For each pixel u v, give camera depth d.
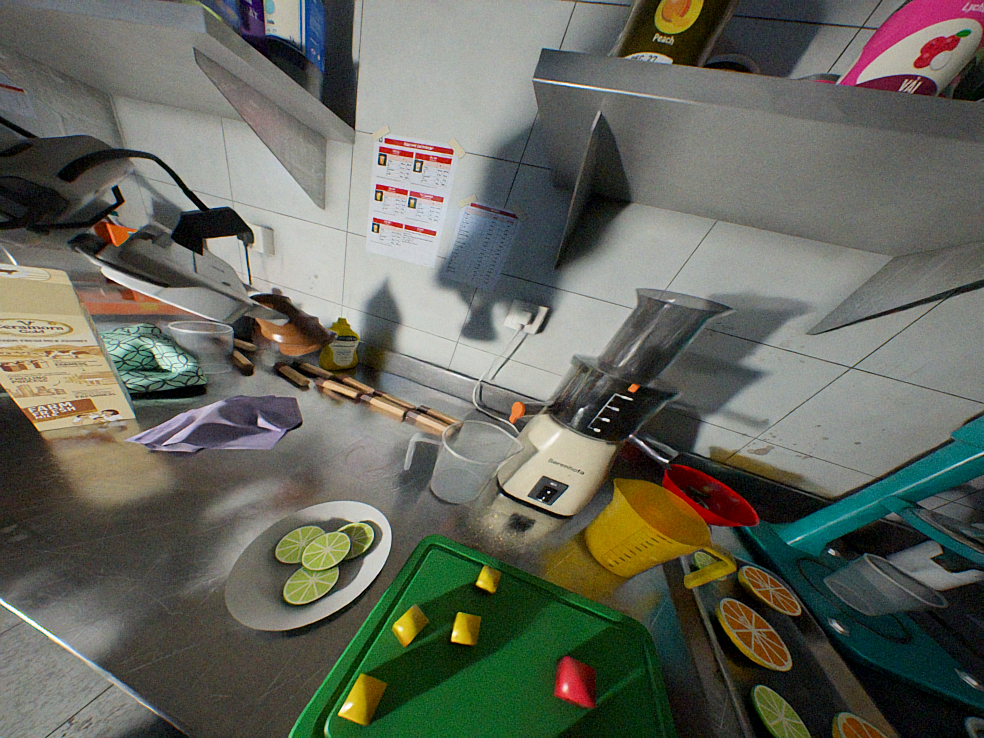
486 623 0.251
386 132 0.528
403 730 0.181
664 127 0.281
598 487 0.383
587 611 0.287
